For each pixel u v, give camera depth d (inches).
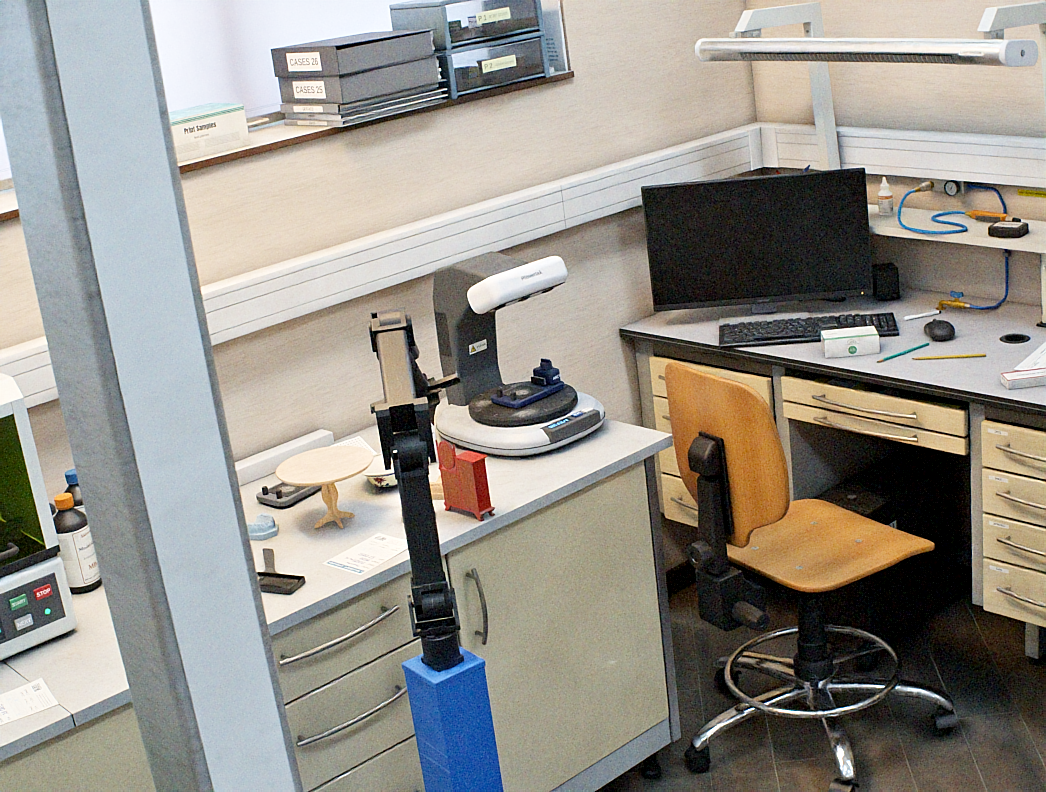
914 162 147.53
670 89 154.36
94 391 31.60
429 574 96.40
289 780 35.98
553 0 142.75
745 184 145.53
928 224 143.90
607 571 121.94
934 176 146.22
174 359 32.11
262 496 119.62
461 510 113.63
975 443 126.76
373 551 108.33
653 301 150.89
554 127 144.36
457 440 125.67
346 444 126.94
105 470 32.47
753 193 145.71
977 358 131.26
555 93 143.75
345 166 128.87
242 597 34.26
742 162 160.17
